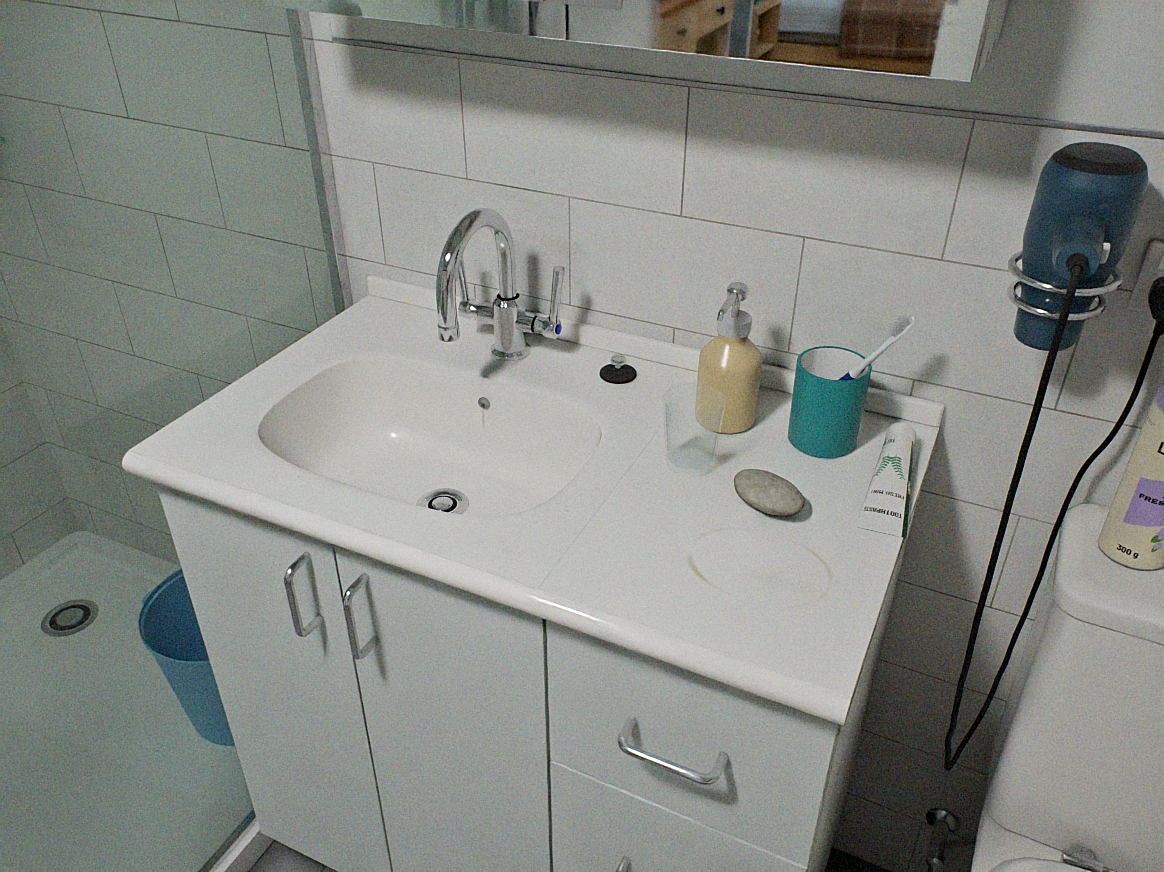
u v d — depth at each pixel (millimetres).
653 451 1099
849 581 920
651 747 979
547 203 1232
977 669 1305
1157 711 1009
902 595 1297
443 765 1178
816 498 1026
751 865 1004
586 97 1135
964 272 1045
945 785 1438
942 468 1175
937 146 993
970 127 970
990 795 1197
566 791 1088
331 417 1285
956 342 1088
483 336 1329
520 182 1234
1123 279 980
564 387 1216
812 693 810
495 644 1009
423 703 1128
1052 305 918
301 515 1008
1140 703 1013
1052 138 944
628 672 936
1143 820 1090
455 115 1227
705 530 982
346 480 1262
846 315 1129
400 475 1278
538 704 1028
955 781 1425
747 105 1057
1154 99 894
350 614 1033
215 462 1083
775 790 928
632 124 1127
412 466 1293
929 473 1186
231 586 1185
